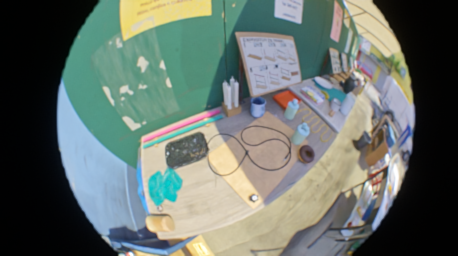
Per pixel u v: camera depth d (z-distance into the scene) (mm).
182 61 459
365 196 376
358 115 1742
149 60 363
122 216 230
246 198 373
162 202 320
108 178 323
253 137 576
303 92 840
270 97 815
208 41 451
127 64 301
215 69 580
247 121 656
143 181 376
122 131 472
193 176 436
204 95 662
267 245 544
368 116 1718
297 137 498
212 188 404
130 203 407
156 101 517
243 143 552
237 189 400
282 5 411
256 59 508
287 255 386
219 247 545
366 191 423
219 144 554
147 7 182
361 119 1642
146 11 194
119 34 181
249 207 349
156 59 381
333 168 1043
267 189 394
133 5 127
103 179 264
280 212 807
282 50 559
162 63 410
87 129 243
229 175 443
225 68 604
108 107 333
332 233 393
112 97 328
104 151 393
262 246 542
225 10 362
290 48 581
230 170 458
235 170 453
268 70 550
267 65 541
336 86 1059
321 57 972
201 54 483
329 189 861
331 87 961
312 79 1090
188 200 358
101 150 360
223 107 691
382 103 1581
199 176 438
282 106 727
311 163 458
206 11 334
